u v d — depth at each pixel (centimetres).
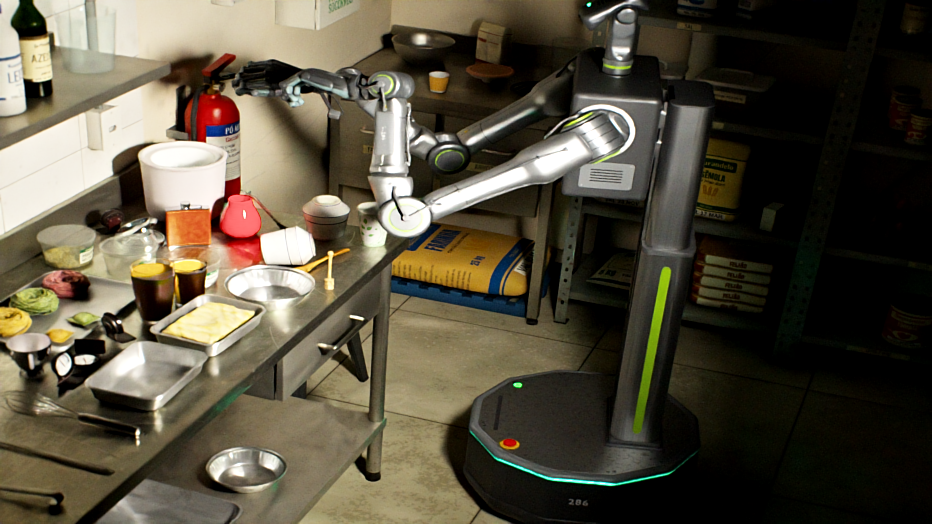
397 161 291.4
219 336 281.3
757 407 427.3
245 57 394.3
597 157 295.4
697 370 446.9
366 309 329.7
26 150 309.8
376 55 473.8
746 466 396.6
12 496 234.0
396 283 484.2
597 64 322.1
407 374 435.1
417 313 473.7
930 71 433.5
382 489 377.0
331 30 442.5
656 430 358.4
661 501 357.9
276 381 295.5
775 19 411.6
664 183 320.2
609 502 350.4
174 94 363.8
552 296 490.9
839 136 406.4
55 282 299.9
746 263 445.4
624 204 446.1
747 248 453.3
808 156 460.9
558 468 349.5
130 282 310.0
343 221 334.5
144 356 277.2
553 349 455.0
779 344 466.2
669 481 355.3
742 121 417.8
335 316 312.4
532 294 463.3
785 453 403.9
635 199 314.4
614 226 498.3
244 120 404.2
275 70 325.1
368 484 378.9
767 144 463.4
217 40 377.0
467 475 373.0
